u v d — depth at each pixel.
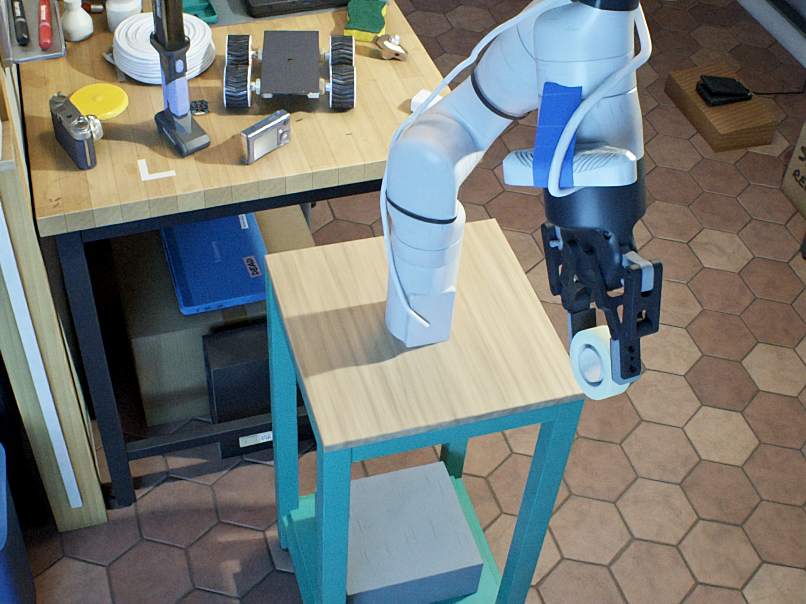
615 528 2.179
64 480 1.963
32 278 1.619
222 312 2.150
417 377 1.422
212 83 1.801
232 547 2.099
